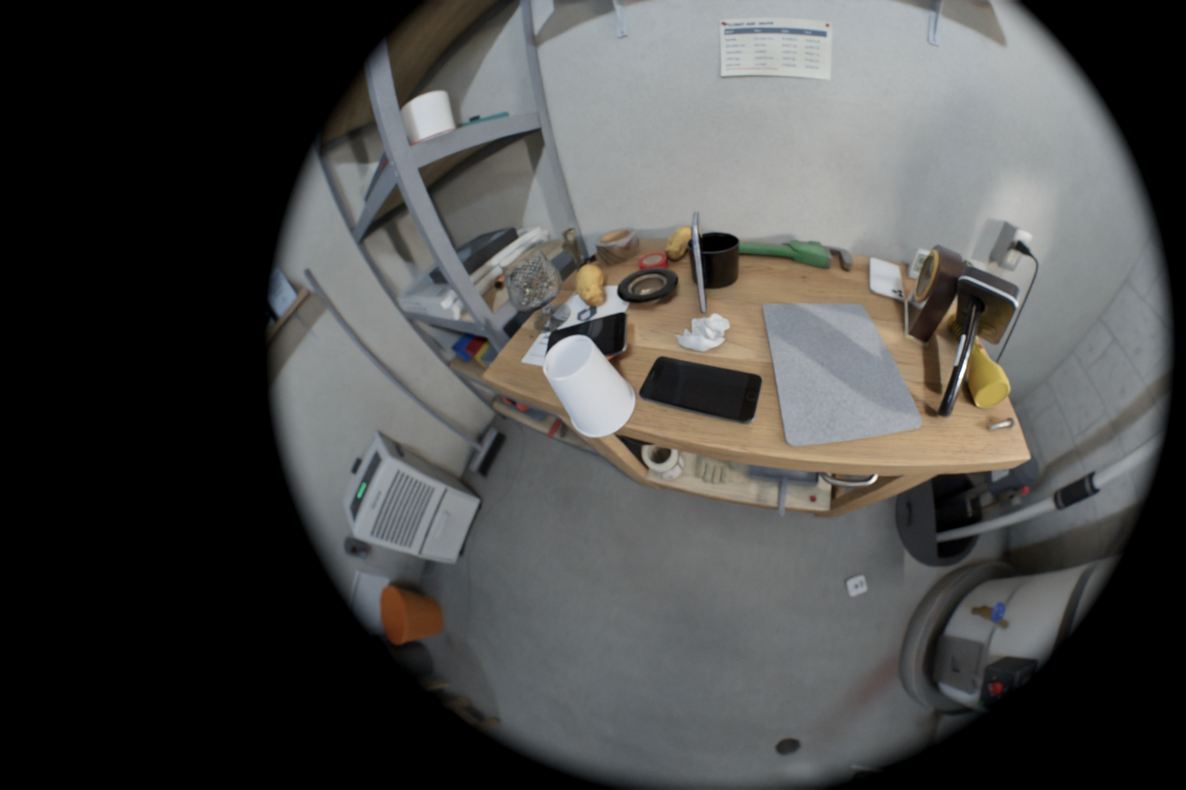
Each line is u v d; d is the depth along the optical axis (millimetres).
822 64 278
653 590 682
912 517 742
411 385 665
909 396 275
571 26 235
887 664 367
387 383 537
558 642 466
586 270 422
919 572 608
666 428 275
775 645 518
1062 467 400
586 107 395
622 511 902
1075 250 266
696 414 286
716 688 400
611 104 392
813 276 476
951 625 330
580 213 618
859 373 307
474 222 674
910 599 539
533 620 508
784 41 259
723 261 412
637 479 881
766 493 780
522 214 636
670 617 609
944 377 295
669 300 436
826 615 577
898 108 295
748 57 296
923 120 292
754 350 350
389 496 355
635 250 566
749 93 353
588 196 576
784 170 460
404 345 627
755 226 572
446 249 284
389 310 535
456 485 744
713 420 280
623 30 258
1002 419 231
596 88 361
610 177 531
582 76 336
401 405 604
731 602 652
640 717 281
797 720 266
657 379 297
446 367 870
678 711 319
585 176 533
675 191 541
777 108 366
